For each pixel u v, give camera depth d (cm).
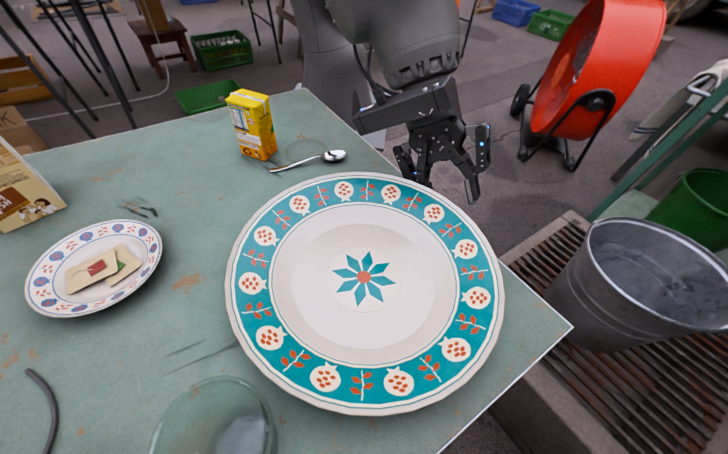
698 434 67.7
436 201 43.1
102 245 39.7
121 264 37.3
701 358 77.5
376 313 35.6
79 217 43.6
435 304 36.3
